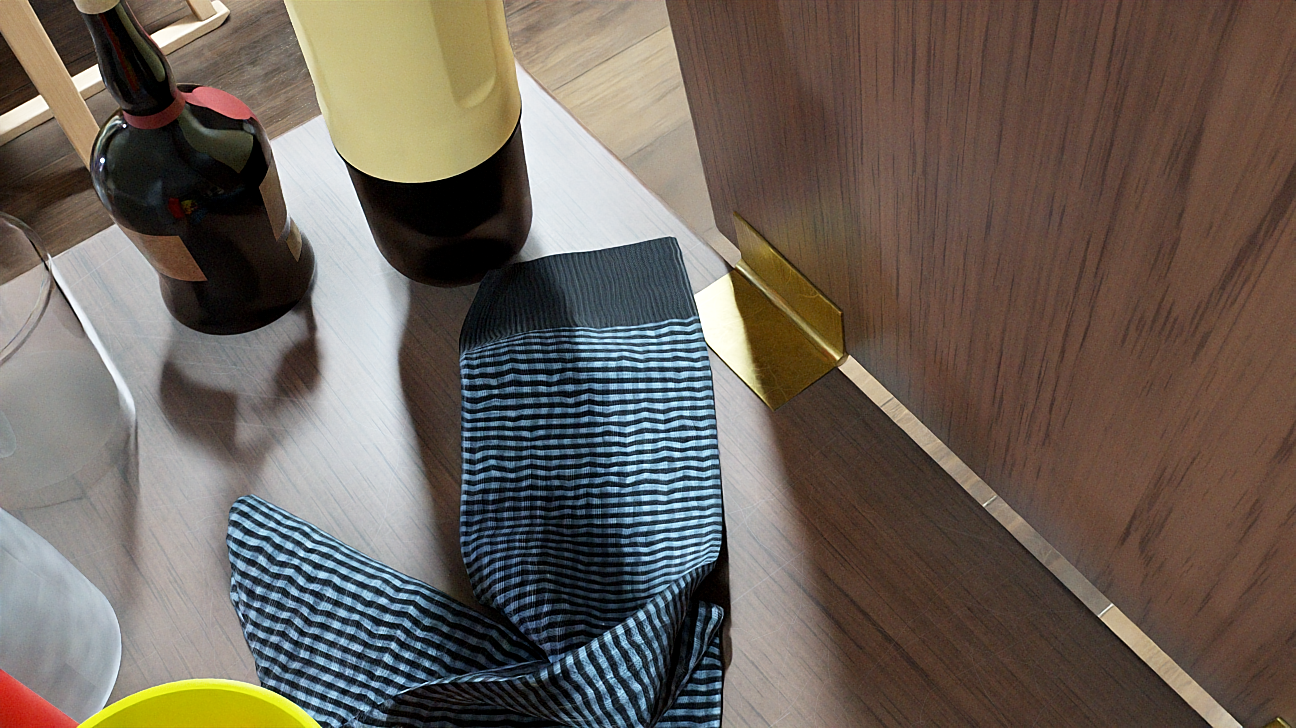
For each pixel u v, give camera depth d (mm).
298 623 412
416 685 405
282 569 417
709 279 500
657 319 484
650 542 433
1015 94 260
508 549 424
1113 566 391
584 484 447
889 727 401
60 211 1778
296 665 410
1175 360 278
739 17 349
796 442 458
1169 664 1374
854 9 292
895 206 347
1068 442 356
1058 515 401
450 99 406
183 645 424
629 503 443
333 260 511
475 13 392
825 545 436
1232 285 242
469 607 415
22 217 1774
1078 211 270
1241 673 364
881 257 380
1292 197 211
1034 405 359
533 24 1955
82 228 1760
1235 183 221
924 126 302
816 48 322
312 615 412
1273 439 266
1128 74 225
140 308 501
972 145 289
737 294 493
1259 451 274
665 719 401
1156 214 247
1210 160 223
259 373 482
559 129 546
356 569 418
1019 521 1472
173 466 461
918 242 350
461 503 447
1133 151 240
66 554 443
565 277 497
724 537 439
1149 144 234
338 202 527
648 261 500
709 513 437
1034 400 356
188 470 460
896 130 316
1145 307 274
